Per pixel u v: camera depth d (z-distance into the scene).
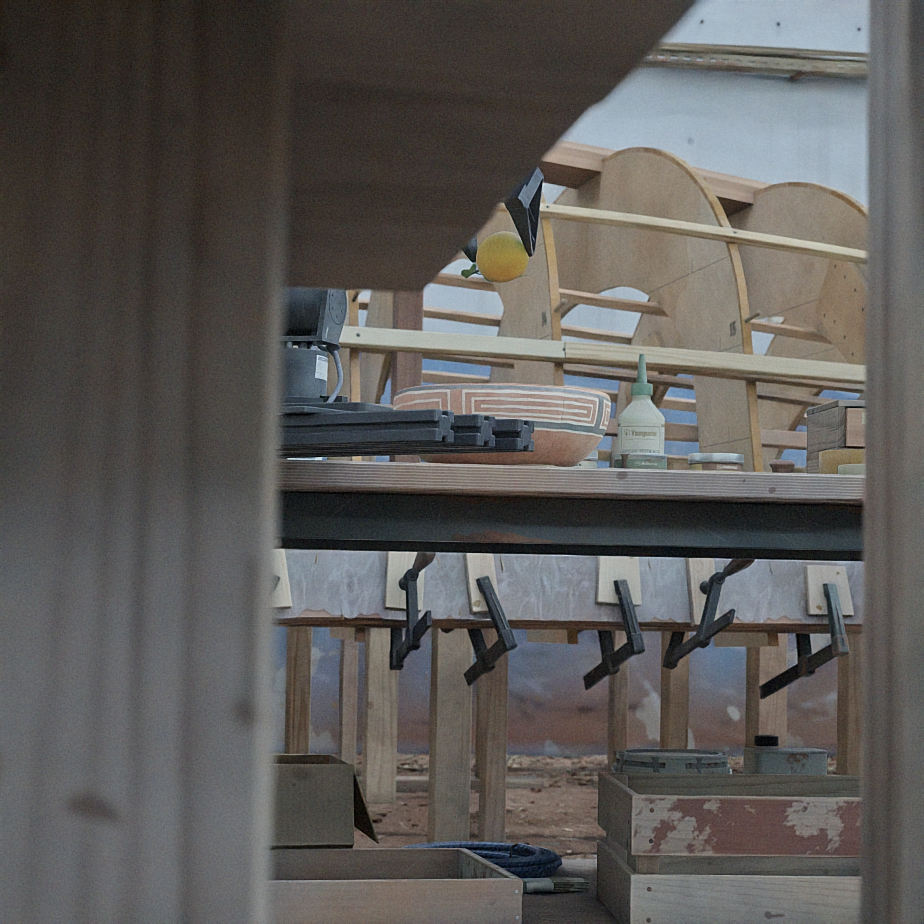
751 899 2.514
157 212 0.472
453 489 2.349
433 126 0.627
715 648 8.326
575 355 4.437
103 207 0.471
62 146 0.470
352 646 6.780
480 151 0.662
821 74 8.431
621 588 4.224
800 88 8.494
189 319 0.472
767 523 2.470
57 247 0.469
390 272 0.920
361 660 8.126
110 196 0.471
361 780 6.697
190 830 0.466
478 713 6.815
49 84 0.470
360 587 4.143
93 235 0.470
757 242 4.742
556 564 4.247
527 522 2.430
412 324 5.828
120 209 0.471
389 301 6.537
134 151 0.472
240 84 0.476
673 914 2.507
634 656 8.278
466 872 2.700
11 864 0.460
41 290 0.468
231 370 0.473
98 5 0.473
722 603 4.309
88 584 0.466
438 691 5.210
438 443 2.036
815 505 2.480
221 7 0.477
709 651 8.322
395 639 4.204
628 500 2.449
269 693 0.472
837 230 5.270
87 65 0.472
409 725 8.139
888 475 0.790
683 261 5.057
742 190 5.881
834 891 2.520
